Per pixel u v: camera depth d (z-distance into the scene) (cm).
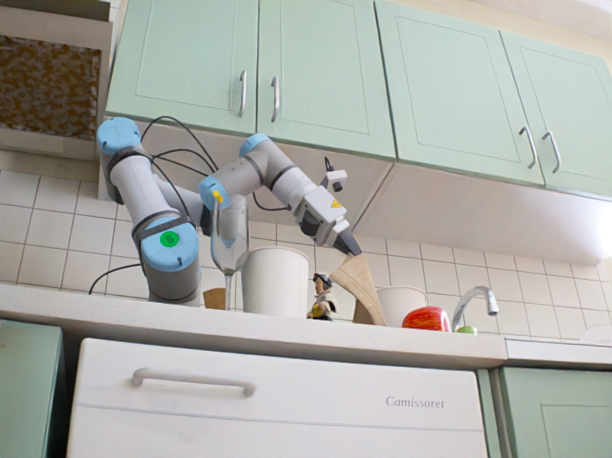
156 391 80.5
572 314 183.0
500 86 177.3
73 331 85.3
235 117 144.7
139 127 140.5
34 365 79.6
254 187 114.8
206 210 118.2
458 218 172.1
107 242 155.9
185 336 86.9
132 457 75.3
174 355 83.8
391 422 86.7
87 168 166.5
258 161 114.7
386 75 166.6
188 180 156.2
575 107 182.6
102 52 136.9
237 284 159.5
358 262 109.1
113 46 141.5
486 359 96.6
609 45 272.4
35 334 81.8
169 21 155.9
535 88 181.8
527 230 177.7
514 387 96.9
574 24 266.9
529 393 97.0
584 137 176.2
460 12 251.3
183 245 102.5
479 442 88.4
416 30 180.6
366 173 155.6
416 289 115.1
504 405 96.3
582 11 261.0
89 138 159.6
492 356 96.5
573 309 184.1
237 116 145.0
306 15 170.9
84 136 159.0
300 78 157.0
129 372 80.9
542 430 94.1
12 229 150.6
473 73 177.1
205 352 85.3
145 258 102.2
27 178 159.1
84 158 165.5
